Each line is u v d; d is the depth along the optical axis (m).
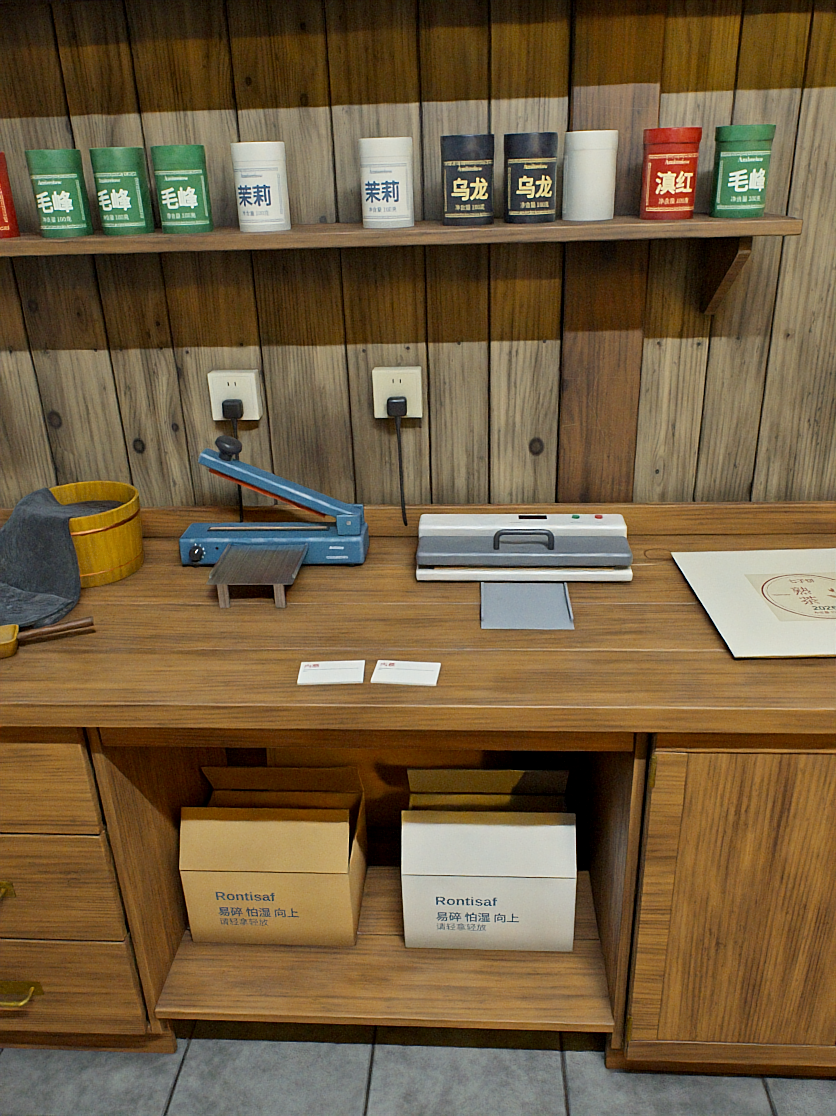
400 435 1.623
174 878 1.602
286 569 1.467
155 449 1.714
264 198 1.361
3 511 1.728
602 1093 1.512
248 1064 1.581
